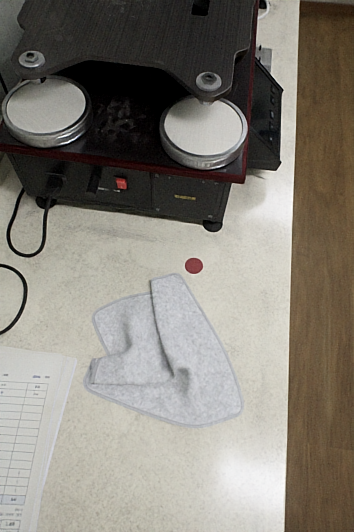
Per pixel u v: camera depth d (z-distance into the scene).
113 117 0.689
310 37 2.587
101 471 0.597
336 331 1.661
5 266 0.742
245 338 0.700
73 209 0.815
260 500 0.586
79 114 0.656
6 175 0.849
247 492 0.591
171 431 0.626
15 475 0.549
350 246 1.857
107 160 0.645
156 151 0.657
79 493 0.583
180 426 0.629
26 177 0.731
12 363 0.620
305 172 2.057
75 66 0.746
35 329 0.695
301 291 1.741
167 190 0.700
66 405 0.638
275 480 0.599
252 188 0.856
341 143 2.160
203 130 0.649
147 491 0.587
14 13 0.862
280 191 0.855
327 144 2.153
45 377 0.611
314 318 1.684
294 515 1.351
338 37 2.596
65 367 0.624
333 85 2.377
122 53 0.606
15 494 0.539
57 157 0.654
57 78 0.690
